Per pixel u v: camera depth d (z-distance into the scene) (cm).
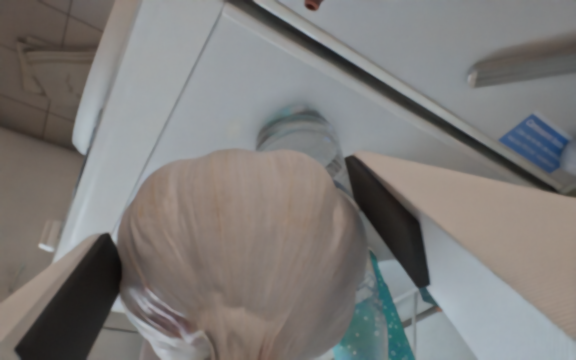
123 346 109.0
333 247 6.3
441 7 30.5
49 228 60.7
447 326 70.5
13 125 136.5
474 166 45.1
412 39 32.4
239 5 30.0
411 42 32.6
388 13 30.5
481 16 31.3
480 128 40.6
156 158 40.6
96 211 46.4
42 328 5.1
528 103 38.5
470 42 32.9
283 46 31.9
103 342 106.8
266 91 35.2
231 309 5.5
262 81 34.4
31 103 130.2
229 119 37.3
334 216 6.6
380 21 31.0
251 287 5.6
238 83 34.4
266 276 5.8
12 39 113.3
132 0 48.6
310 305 6.0
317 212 6.2
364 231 7.1
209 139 39.1
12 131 137.3
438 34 32.2
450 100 37.5
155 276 5.9
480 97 37.5
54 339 5.3
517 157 44.3
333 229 6.4
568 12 31.5
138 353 110.1
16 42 112.9
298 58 32.9
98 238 7.5
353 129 39.4
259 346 5.5
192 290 5.7
